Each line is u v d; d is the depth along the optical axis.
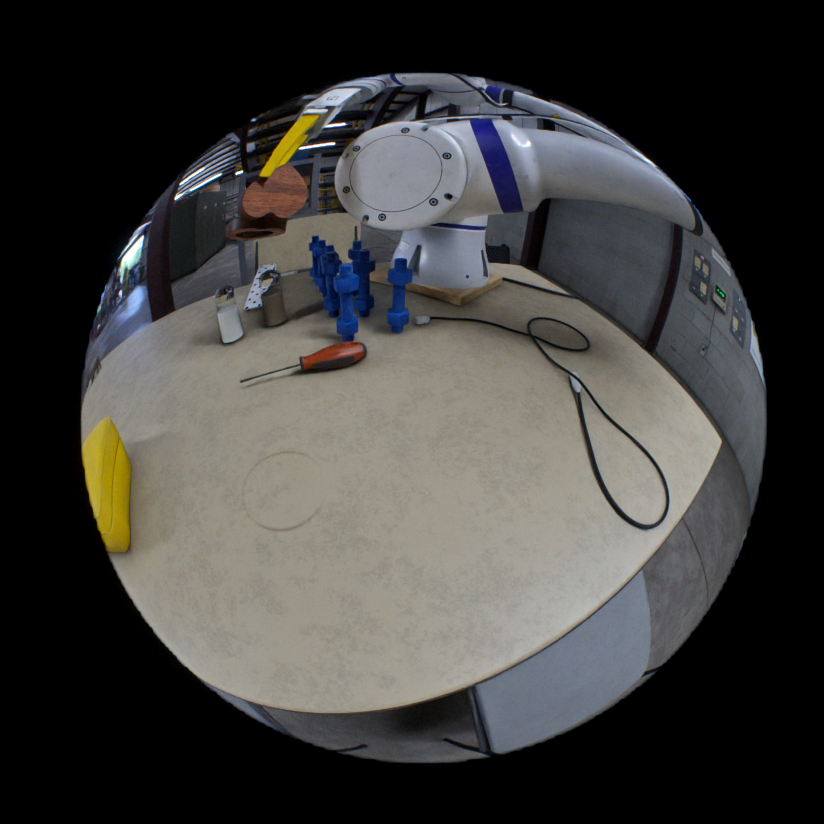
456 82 0.121
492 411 0.290
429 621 0.149
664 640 0.468
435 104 3.971
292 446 0.238
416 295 0.494
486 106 2.722
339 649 0.128
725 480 1.119
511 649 0.134
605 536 0.193
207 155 2.874
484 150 0.189
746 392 1.068
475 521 0.204
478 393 0.308
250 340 0.361
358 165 0.226
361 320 0.409
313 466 0.226
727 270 0.735
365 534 0.190
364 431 0.258
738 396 1.231
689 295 1.638
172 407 0.254
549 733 0.137
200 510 0.178
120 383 0.277
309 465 0.226
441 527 0.199
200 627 0.105
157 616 0.081
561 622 0.145
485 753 0.126
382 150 0.208
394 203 0.255
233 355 0.333
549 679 0.270
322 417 0.266
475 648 0.136
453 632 0.144
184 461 0.207
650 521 0.200
